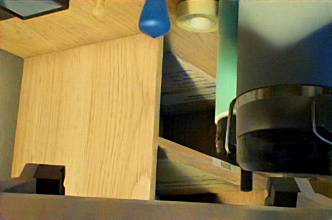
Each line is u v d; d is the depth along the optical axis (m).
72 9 0.818
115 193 0.834
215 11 0.774
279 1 0.452
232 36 0.648
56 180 0.247
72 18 0.844
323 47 0.441
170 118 1.251
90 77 0.908
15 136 0.991
